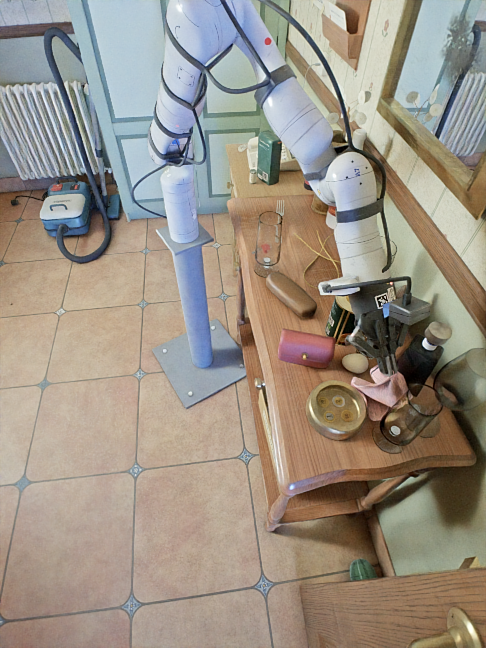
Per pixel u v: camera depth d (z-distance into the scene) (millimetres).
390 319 589
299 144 523
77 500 1330
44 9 1836
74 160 2371
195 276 1214
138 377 1664
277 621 1116
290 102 500
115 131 1905
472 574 302
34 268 2108
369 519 1268
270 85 494
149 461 1427
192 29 466
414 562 985
